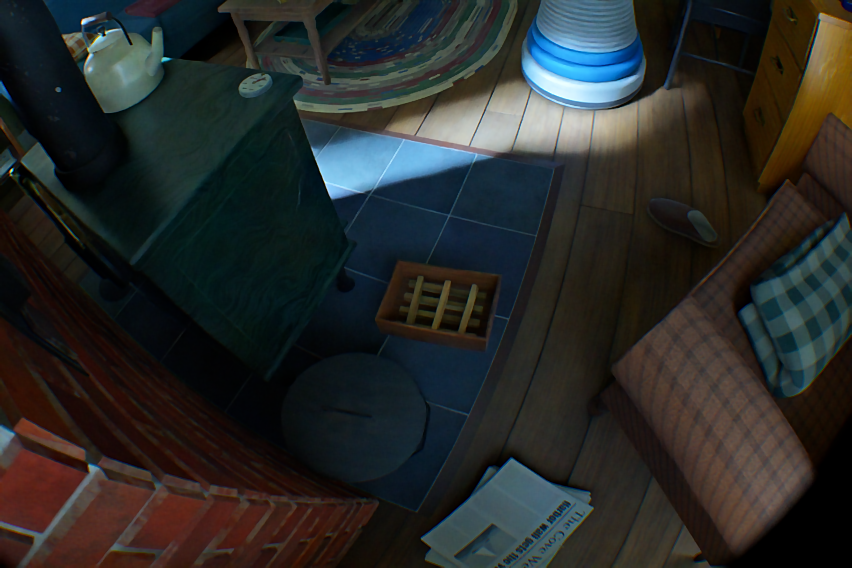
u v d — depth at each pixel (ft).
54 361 0.875
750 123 3.891
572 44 5.151
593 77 5.073
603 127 5.046
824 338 0.887
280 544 1.091
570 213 4.202
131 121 2.728
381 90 6.616
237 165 2.415
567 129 5.175
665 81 5.424
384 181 5.142
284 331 3.049
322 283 3.457
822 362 0.820
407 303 3.794
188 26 8.069
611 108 5.276
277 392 3.269
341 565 1.846
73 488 0.382
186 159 2.271
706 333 1.219
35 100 1.885
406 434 2.146
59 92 1.983
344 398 2.388
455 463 2.502
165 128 2.562
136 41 2.865
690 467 0.879
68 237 3.854
